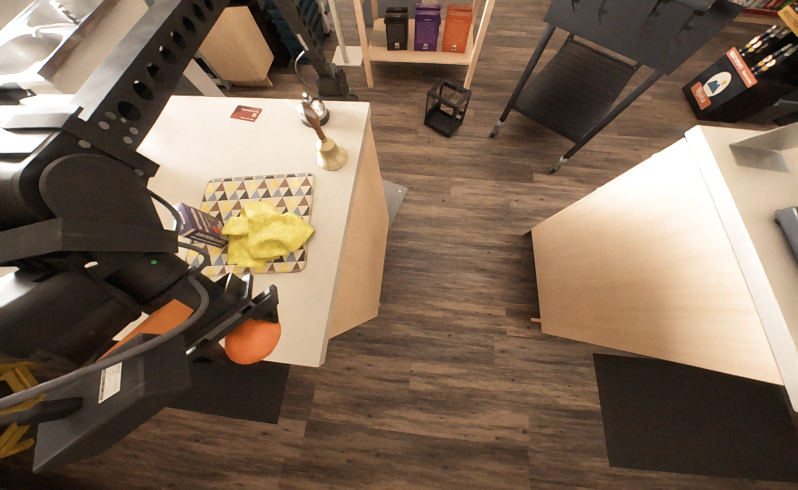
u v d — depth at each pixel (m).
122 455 1.080
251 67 1.701
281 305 0.426
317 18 1.873
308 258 0.456
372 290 0.939
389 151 1.664
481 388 1.150
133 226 0.163
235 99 0.615
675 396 1.106
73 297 0.143
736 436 1.043
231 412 1.128
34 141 0.128
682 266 0.567
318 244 0.466
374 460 1.060
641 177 0.692
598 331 0.805
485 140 1.680
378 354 1.213
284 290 0.436
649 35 0.814
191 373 1.188
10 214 0.128
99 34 1.013
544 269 1.165
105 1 1.004
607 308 0.777
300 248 0.460
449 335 1.237
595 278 0.839
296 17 0.428
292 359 0.395
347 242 0.507
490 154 1.636
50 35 1.005
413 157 1.641
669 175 0.613
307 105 0.388
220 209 0.494
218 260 0.455
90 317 0.152
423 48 1.663
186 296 0.211
